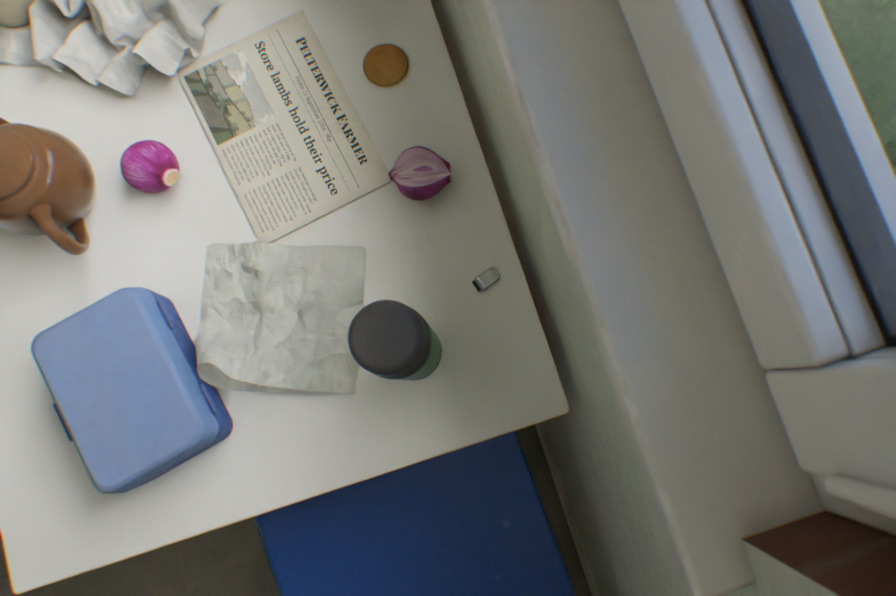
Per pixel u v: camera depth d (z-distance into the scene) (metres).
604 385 0.633
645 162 0.416
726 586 0.376
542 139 0.418
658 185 0.413
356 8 0.867
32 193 0.717
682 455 0.388
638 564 0.769
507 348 0.797
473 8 0.687
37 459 0.779
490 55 0.676
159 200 0.828
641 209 0.411
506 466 1.026
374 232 0.820
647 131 0.419
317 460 0.778
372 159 0.829
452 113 0.844
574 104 0.422
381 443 0.780
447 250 0.816
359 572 1.021
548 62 0.426
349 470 0.776
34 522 0.768
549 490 1.476
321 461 0.778
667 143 0.418
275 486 0.773
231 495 0.772
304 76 0.846
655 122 0.420
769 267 0.311
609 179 0.414
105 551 0.763
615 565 0.979
